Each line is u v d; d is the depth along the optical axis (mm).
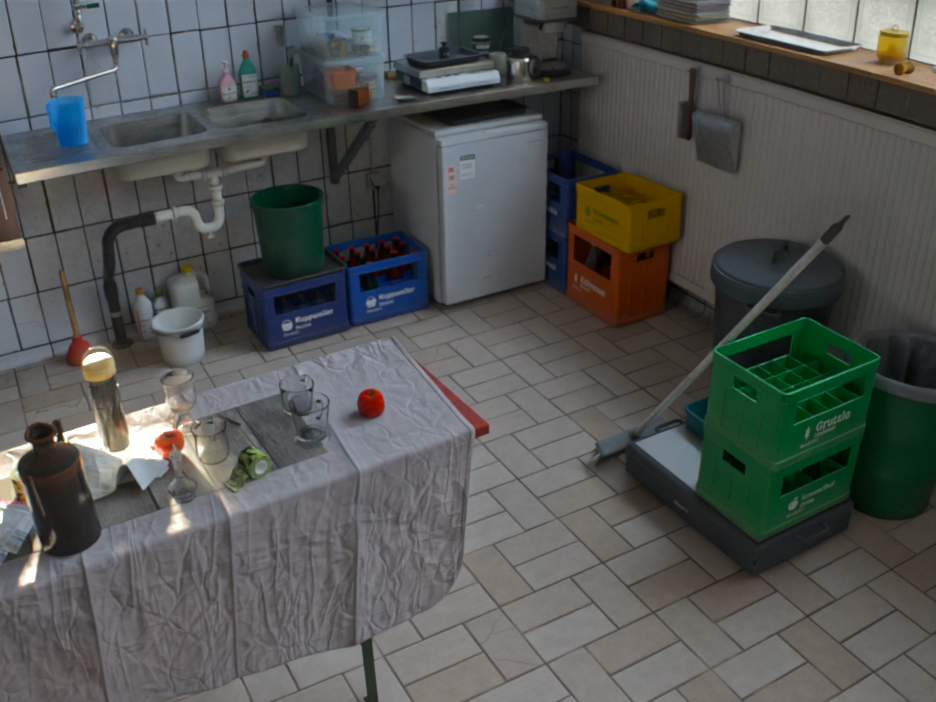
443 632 2637
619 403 3673
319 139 4328
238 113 3950
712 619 2656
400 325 4282
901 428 2822
